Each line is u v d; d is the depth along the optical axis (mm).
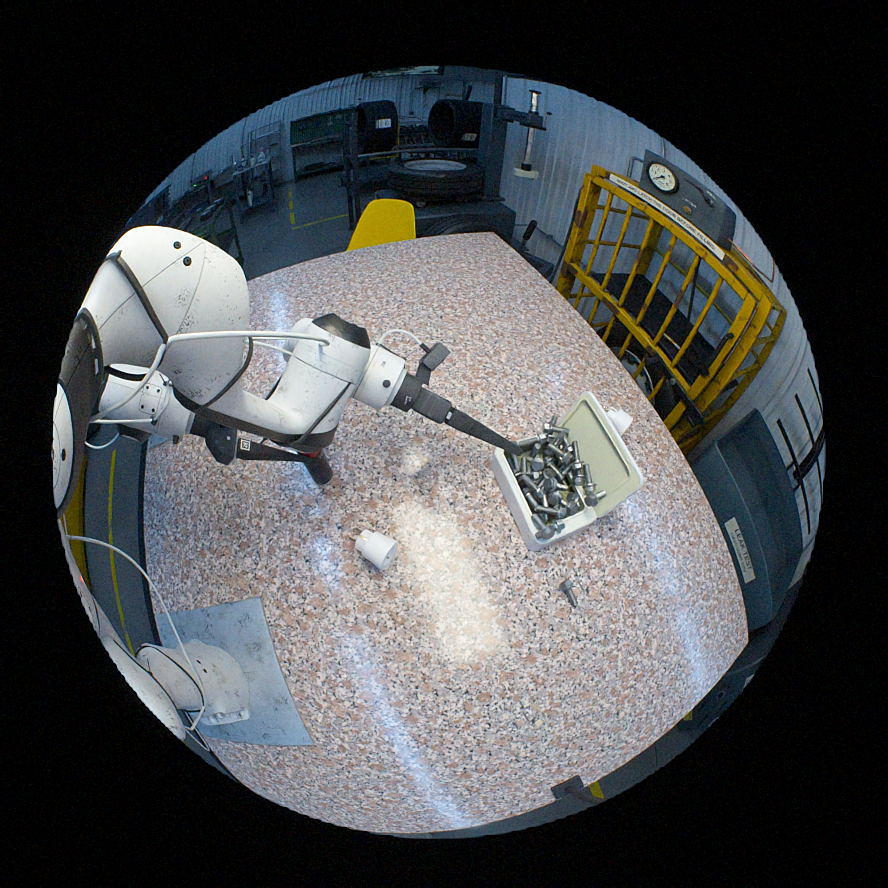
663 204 632
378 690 476
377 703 463
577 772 367
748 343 586
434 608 555
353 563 587
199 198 3575
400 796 350
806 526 663
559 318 947
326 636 518
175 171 2126
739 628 486
